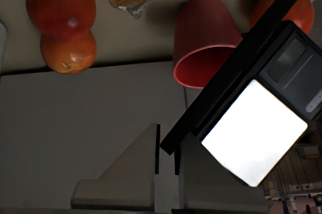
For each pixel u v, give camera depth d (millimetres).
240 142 212
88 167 420
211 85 130
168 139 133
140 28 433
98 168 419
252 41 128
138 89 472
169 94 465
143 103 461
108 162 422
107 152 429
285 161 4099
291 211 3840
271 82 206
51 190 409
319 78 212
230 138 210
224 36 337
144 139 144
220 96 204
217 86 130
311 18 353
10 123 459
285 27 198
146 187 101
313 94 214
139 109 456
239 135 210
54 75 493
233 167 216
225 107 205
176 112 451
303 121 216
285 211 3359
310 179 3978
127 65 494
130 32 440
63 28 311
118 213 86
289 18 344
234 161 215
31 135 448
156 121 446
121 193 98
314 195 3734
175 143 133
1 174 424
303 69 208
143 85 475
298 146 3935
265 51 200
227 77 129
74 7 301
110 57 497
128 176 113
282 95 209
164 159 419
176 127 133
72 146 436
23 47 456
